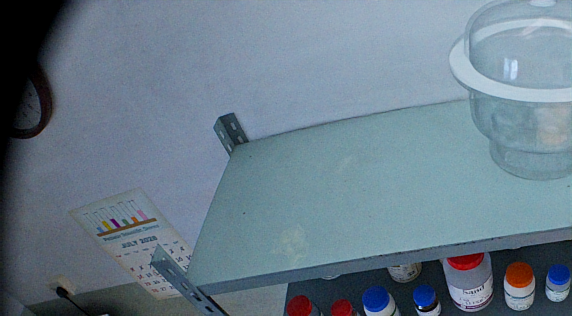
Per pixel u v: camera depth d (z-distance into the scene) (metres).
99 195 0.801
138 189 0.827
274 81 0.720
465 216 0.640
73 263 0.957
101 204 0.824
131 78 0.611
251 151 0.785
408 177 0.699
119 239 0.936
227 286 0.597
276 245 0.624
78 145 0.674
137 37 0.553
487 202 0.655
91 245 0.923
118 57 0.567
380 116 0.818
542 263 1.024
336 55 0.710
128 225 0.906
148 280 1.102
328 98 0.781
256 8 0.594
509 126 0.773
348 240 0.622
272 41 0.653
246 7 0.587
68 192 0.759
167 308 1.240
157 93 0.658
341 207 0.665
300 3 0.611
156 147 0.755
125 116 0.669
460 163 0.714
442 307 0.962
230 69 0.672
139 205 0.866
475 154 0.727
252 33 0.629
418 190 0.679
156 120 0.704
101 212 0.844
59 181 0.724
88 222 0.854
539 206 0.646
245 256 0.614
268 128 0.802
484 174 0.694
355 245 0.615
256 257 0.611
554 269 0.914
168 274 0.541
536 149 0.729
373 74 0.760
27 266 0.903
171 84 0.654
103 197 0.810
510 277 0.878
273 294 1.282
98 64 0.559
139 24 0.536
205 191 0.892
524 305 0.930
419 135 0.769
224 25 0.600
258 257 0.611
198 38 0.602
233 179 0.734
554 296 0.939
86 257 0.953
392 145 0.756
